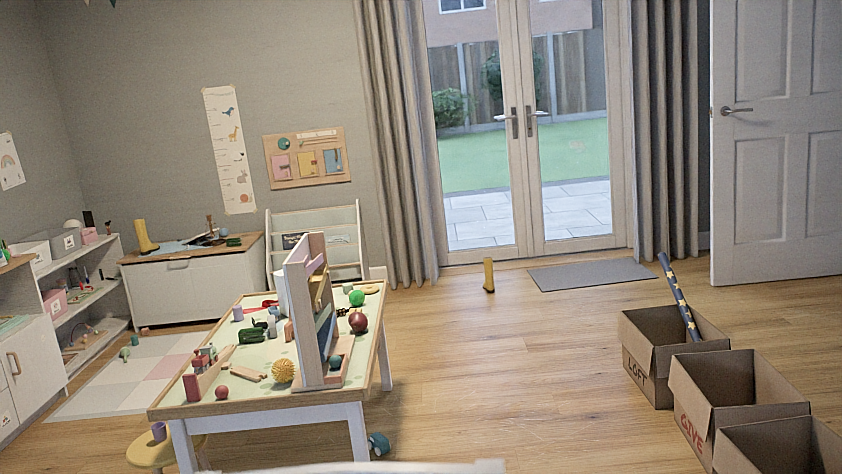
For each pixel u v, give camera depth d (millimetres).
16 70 3716
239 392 1954
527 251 4533
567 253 4550
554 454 2290
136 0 3956
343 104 4103
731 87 3350
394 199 4058
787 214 3511
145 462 2028
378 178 4022
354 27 3949
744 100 3375
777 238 3557
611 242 4512
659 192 4100
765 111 3376
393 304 3965
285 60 4038
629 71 3971
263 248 4221
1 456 2720
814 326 3027
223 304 3943
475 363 3057
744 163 3450
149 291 3926
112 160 4204
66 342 3781
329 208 4213
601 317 3412
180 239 4193
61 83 4084
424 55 4206
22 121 3720
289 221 4231
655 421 2418
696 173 4001
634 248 4229
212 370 2048
